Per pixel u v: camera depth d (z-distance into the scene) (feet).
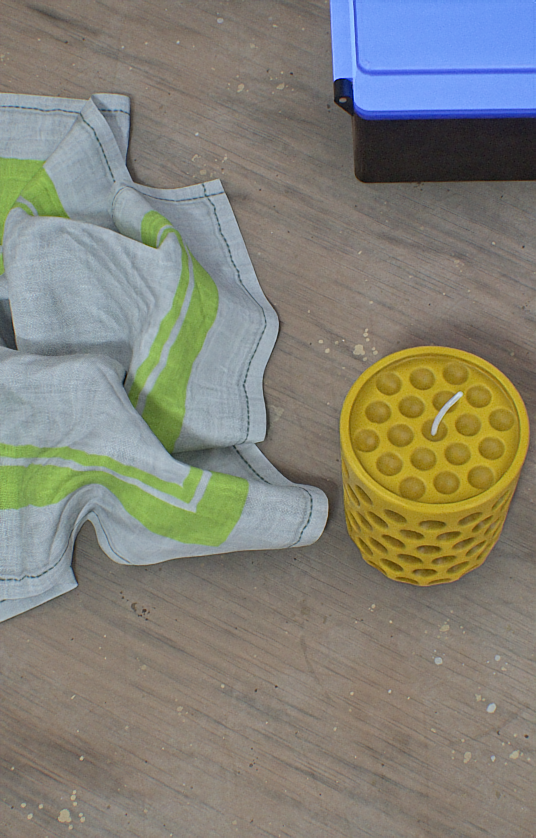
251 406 2.834
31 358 2.703
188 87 3.126
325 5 3.198
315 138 3.078
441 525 2.541
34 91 3.128
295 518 2.681
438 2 2.847
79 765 2.624
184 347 2.785
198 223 2.992
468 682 2.670
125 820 2.589
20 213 2.894
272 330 2.895
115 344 2.886
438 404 2.581
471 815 2.585
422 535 2.573
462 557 2.645
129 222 2.905
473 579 2.738
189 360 2.802
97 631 2.711
